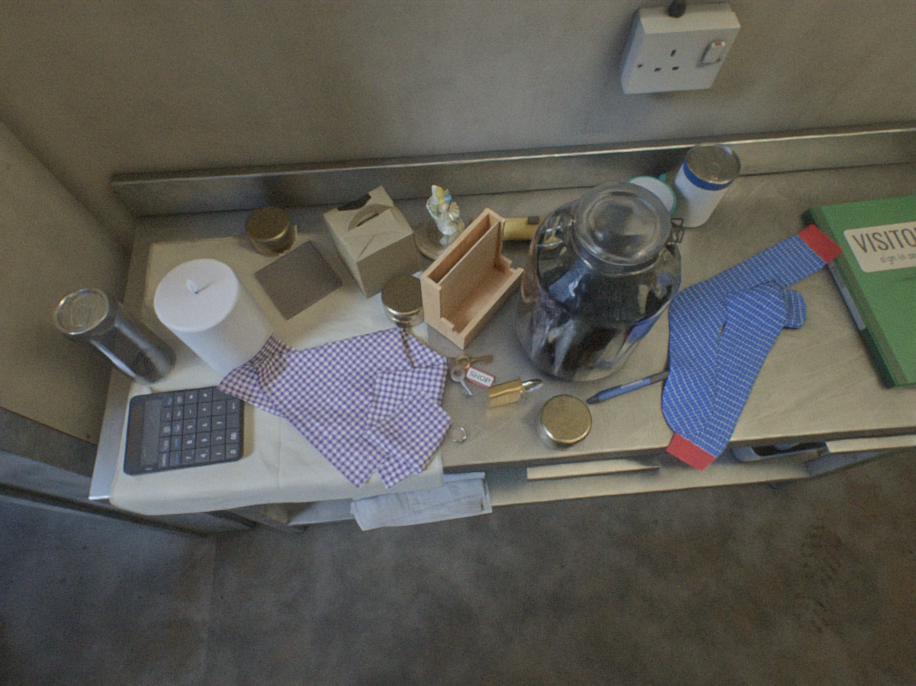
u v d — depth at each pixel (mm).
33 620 1477
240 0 627
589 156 877
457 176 891
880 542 1569
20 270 759
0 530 1567
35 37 647
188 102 744
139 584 1512
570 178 920
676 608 1496
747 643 1465
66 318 650
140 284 861
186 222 909
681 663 1445
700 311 845
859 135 892
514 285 834
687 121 856
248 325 718
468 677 1428
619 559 1544
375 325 835
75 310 655
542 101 794
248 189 875
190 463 733
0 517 1581
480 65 731
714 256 889
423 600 1499
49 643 1456
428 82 748
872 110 873
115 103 736
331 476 745
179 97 735
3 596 1500
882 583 1527
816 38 743
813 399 793
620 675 1433
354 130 812
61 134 774
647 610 1494
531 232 865
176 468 731
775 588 1519
